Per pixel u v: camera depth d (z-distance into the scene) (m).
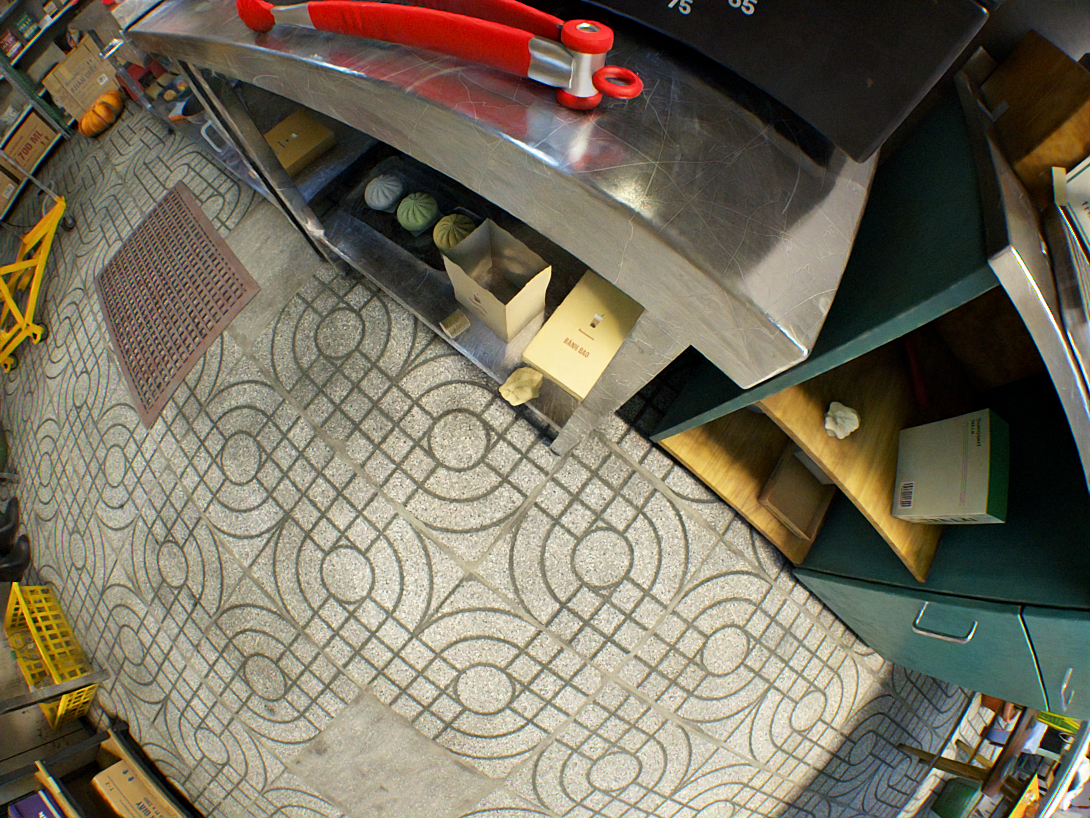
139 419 0.883
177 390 0.899
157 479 0.851
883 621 0.541
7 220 1.171
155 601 0.785
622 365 0.288
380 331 0.925
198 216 1.007
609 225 0.115
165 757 0.674
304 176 0.792
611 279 0.140
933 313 0.175
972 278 0.132
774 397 0.445
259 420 0.884
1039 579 0.184
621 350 0.270
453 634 0.798
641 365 0.266
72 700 0.570
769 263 0.102
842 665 0.758
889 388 0.449
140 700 0.712
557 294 0.726
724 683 0.767
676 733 0.744
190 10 0.165
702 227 0.104
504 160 0.120
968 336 0.413
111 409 0.888
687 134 0.112
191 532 0.827
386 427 0.882
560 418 0.683
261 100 0.871
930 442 0.367
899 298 0.209
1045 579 0.174
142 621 0.769
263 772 0.699
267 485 0.855
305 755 0.721
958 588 0.320
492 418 0.886
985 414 0.275
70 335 0.944
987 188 0.115
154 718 0.704
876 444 0.433
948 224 0.168
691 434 0.795
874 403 0.444
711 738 0.737
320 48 0.126
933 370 0.456
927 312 0.179
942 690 0.700
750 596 0.808
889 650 0.615
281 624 0.792
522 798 0.711
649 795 0.706
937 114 0.221
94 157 1.167
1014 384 0.355
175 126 0.881
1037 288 0.087
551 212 0.129
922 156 0.241
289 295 0.946
